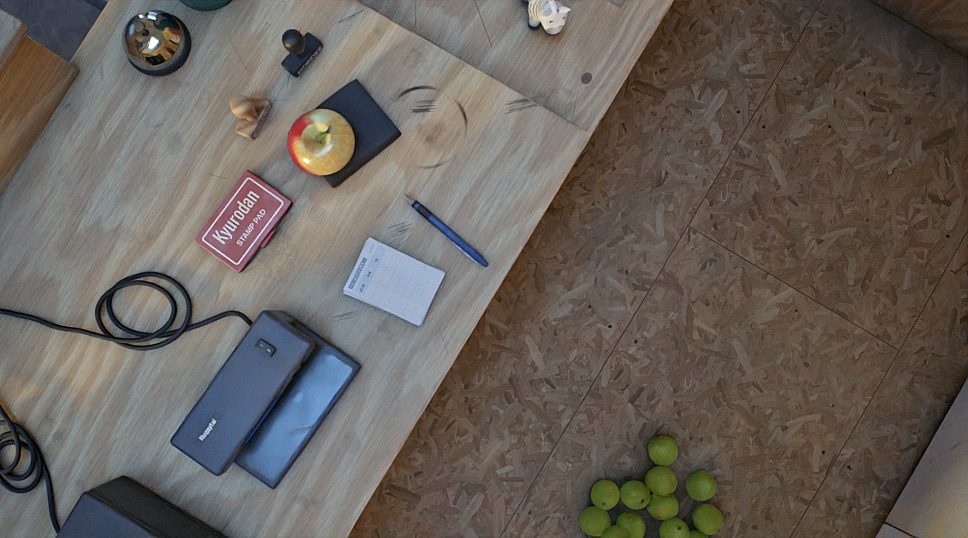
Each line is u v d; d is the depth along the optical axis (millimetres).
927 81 1924
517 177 1011
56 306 1006
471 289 1006
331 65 1017
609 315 1903
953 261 1907
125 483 965
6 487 990
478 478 1889
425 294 997
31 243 1009
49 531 995
